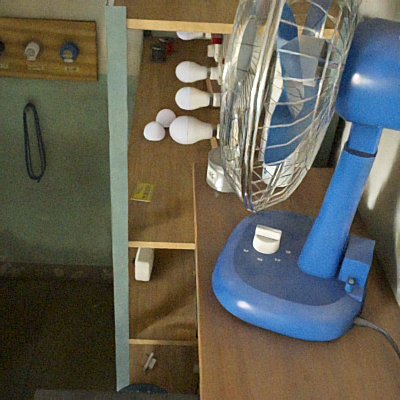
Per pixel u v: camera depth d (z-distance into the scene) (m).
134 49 2.126
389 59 0.493
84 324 2.691
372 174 0.814
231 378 0.604
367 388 0.603
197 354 1.681
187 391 1.576
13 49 2.110
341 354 0.638
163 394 1.038
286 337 0.654
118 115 0.944
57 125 2.334
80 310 2.761
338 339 0.655
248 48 0.601
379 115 0.519
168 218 1.193
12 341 2.588
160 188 1.282
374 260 0.772
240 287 0.662
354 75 0.505
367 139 0.571
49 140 2.379
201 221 0.823
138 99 1.644
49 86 2.223
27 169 2.363
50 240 2.734
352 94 0.513
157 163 1.367
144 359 1.657
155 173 1.331
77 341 2.606
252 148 0.454
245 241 0.726
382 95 0.503
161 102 1.635
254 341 0.647
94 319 2.719
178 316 1.386
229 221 0.826
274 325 0.646
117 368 1.384
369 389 0.602
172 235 1.148
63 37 2.080
